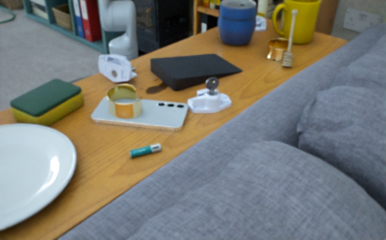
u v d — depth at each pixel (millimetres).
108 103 573
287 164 256
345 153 326
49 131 516
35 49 2392
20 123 563
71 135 539
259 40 862
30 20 2861
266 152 270
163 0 1920
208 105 591
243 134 442
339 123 341
